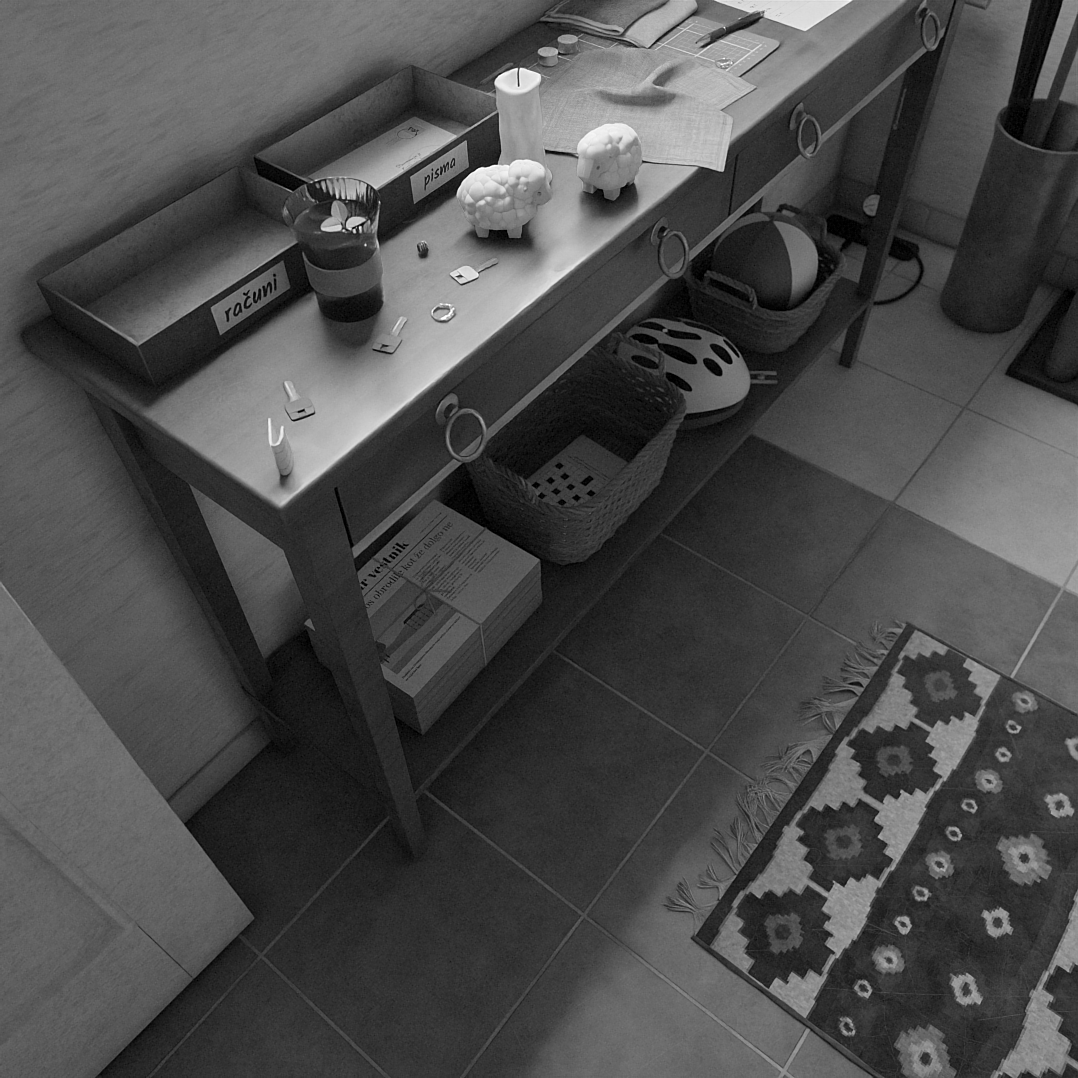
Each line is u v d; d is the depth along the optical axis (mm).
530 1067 1331
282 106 1065
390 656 1388
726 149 1107
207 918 1349
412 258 998
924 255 2414
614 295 1132
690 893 1465
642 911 1455
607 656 1729
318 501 873
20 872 1021
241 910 1412
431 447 981
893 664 1698
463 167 1074
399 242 1016
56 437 1038
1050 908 1436
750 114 1153
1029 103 1935
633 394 1696
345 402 870
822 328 1966
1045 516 1896
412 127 1146
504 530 1644
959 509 1913
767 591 1805
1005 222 2024
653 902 1463
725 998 1378
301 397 875
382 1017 1375
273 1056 1348
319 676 1499
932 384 2131
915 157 1793
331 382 886
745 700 1669
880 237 1914
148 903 1219
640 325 1830
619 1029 1357
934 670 1688
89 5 856
